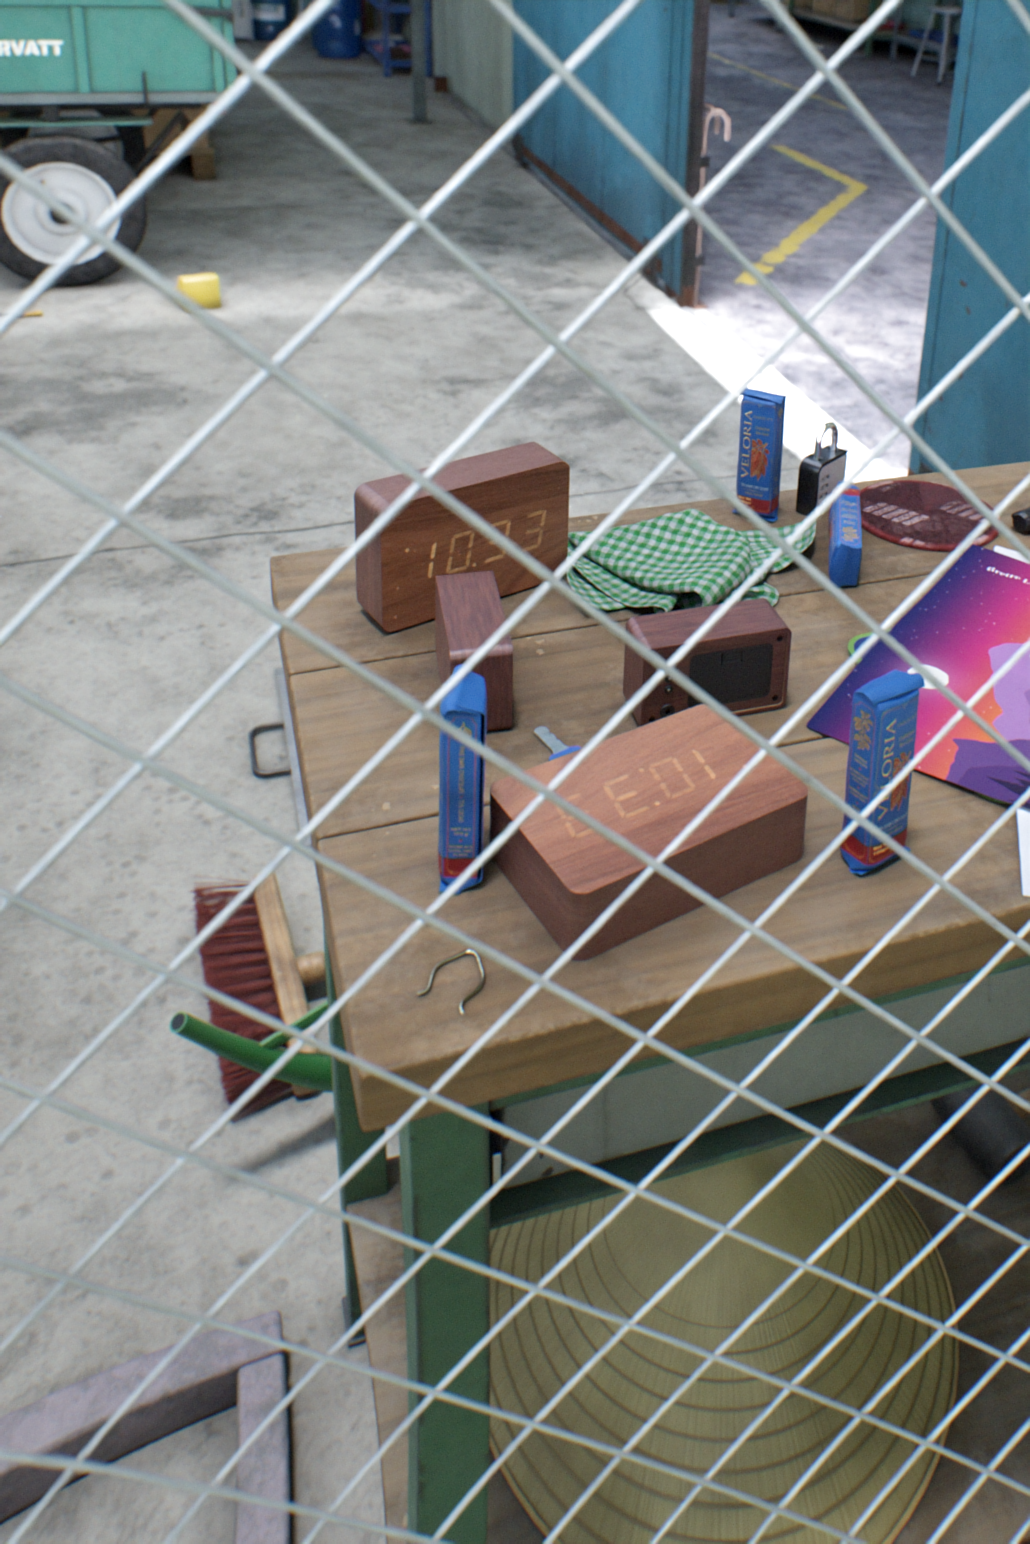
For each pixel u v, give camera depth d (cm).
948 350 274.6
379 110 715.1
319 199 532.1
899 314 431.0
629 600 99.6
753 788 74.4
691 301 422.9
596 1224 109.9
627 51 451.8
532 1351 105.7
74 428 318.9
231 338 35.1
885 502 117.1
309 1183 142.3
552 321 407.9
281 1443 115.1
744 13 1268.3
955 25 1011.6
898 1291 110.7
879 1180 124.2
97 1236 135.6
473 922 69.9
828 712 88.2
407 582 94.3
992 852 76.8
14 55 387.3
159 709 218.9
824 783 81.7
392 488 94.0
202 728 214.8
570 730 85.4
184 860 187.0
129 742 210.6
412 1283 71.1
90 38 392.8
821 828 77.9
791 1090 82.7
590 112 497.1
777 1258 104.9
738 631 85.8
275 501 288.7
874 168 641.0
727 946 69.2
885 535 111.4
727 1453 59.5
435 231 36.1
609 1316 53.3
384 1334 110.3
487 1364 73.9
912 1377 106.3
